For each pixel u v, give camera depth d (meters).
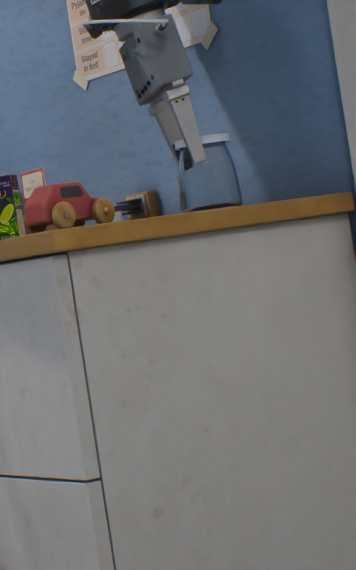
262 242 1.567
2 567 1.579
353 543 1.590
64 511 1.463
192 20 1.845
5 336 1.521
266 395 1.549
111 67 1.998
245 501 1.520
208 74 1.833
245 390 1.535
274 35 1.726
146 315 1.480
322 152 1.681
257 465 1.533
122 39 1.687
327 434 1.587
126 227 1.463
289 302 1.578
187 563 1.475
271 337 1.560
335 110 1.657
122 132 1.997
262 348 1.553
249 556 1.516
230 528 1.507
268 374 1.553
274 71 1.733
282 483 1.548
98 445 1.435
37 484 1.500
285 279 1.578
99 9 1.659
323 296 1.604
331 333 1.604
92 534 1.425
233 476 1.516
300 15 1.687
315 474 1.572
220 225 1.525
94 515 1.425
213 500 1.499
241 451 1.524
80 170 2.091
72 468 1.442
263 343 1.554
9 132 2.238
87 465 1.427
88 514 1.427
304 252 1.596
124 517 1.442
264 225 1.571
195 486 1.490
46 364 1.460
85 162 2.078
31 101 2.177
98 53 2.020
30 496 1.514
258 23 1.747
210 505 1.497
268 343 1.557
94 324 1.446
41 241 1.432
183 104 1.636
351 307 1.623
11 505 1.549
